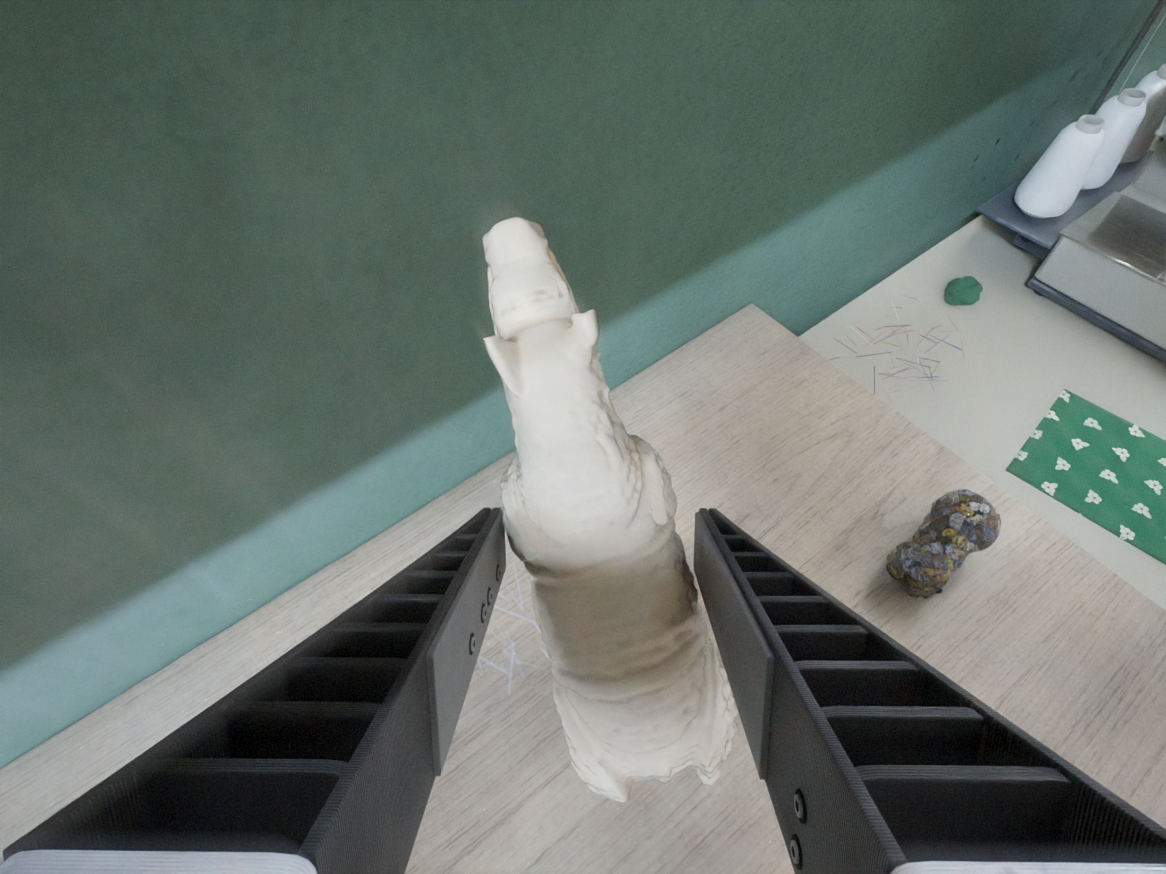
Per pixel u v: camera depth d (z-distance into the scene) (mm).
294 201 276
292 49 238
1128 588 430
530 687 407
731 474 494
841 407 528
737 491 485
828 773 64
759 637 89
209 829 63
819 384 543
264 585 437
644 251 453
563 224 386
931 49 511
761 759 88
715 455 505
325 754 73
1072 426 626
